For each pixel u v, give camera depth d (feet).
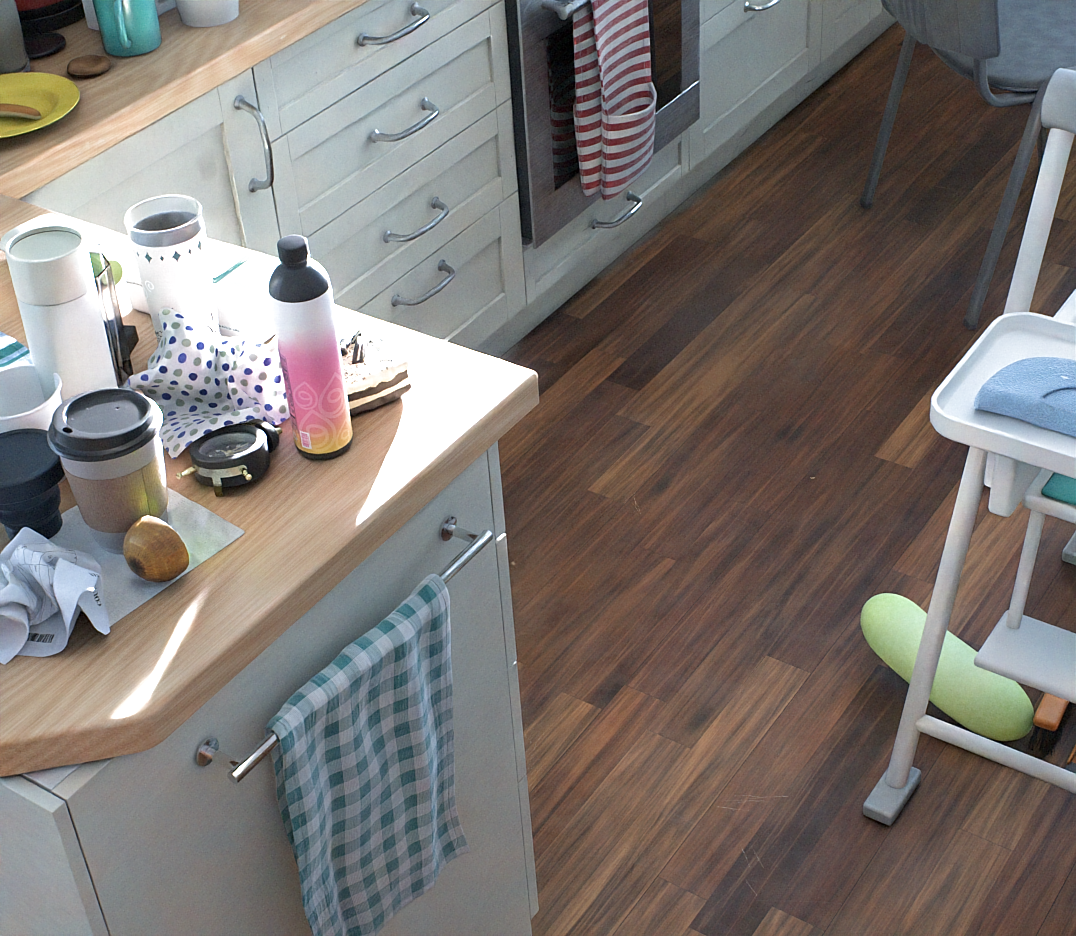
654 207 11.953
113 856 4.487
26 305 4.888
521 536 9.421
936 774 7.884
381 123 8.829
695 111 11.409
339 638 5.069
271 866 5.138
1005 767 7.893
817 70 13.524
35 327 4.922
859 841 7.602
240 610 4.586
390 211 9.123
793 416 10.154
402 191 9.114
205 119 7.714
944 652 7.988
